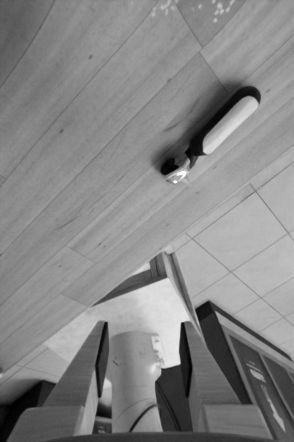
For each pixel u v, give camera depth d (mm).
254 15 198
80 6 180
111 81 208
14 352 398
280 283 1723
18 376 1910
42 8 178
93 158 242
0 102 204
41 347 1744
